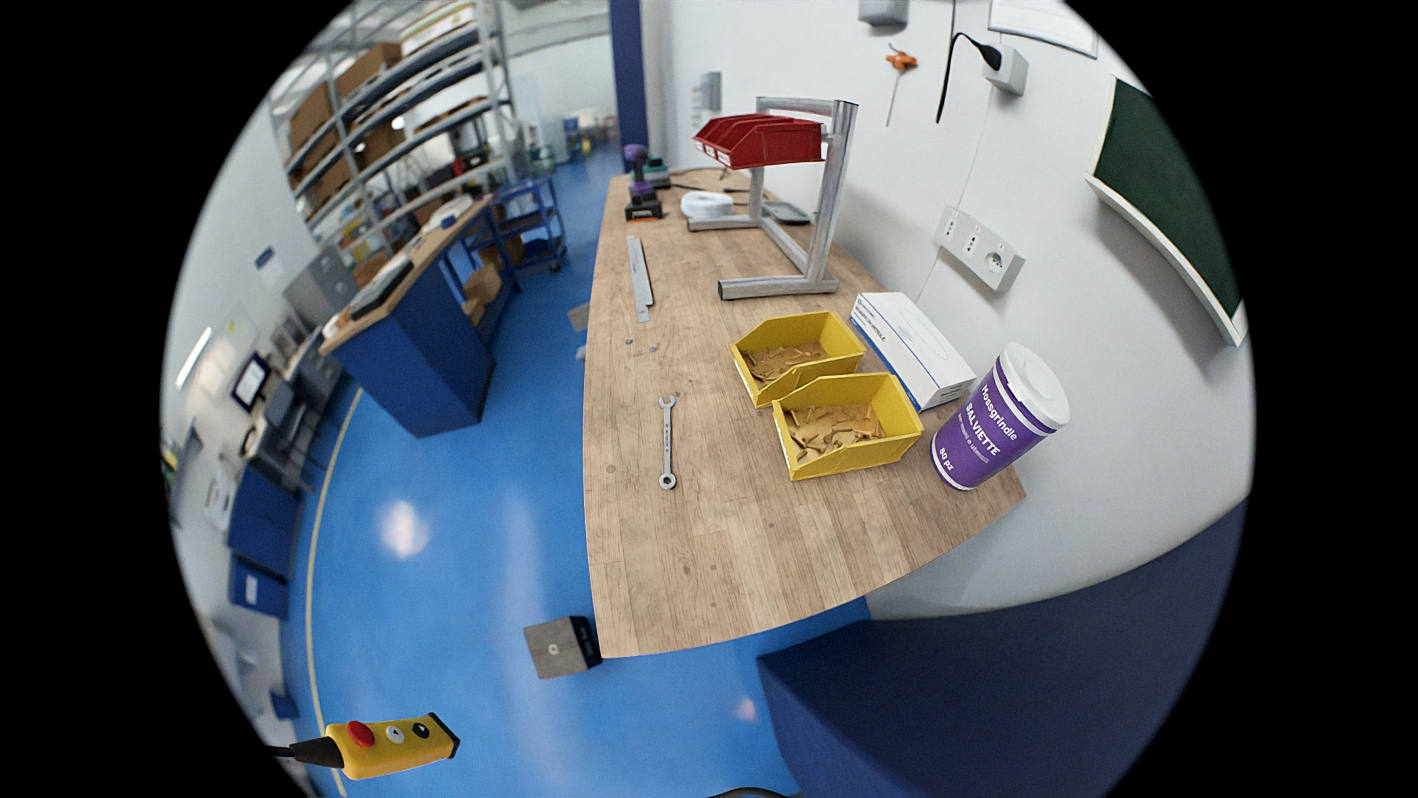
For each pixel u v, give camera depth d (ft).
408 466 4.353
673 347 1.687
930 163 1.317
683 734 2.458
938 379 1.298
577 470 4.461
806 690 1.504
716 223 2.577
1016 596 1.203
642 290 1.986
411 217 12.406
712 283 2.061
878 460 1.241
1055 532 0.977
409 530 3.653
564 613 3.288
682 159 9.745
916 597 2.364
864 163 1.942
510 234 6.332
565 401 5.199
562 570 3.615
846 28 1.051
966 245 1.241
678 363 1.618
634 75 6.825
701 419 1.421
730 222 2.582
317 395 4.282
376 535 3.469
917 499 1.177
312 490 3.578
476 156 8.784
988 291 1.316
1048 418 0.642
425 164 25.924
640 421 1.415
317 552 2.840
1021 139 0.586
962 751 0.338
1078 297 0.703
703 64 4.392
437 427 4.644
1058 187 0.545
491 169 9.326
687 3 3.346
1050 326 0.937
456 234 3.963
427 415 4.316
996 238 1.017
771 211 2.814
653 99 10.165
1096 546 0.657
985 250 1.118
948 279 1.617
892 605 2.773
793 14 1.368
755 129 1.130
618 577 1.030
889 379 1.261
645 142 9.514
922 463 1.276
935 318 1.853
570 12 12.226
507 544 3.751
